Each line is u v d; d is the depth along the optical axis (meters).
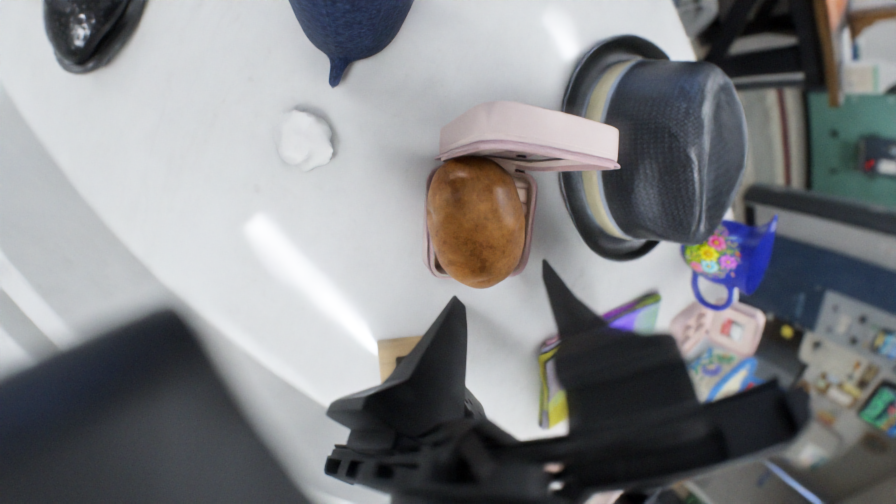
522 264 0.284
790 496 2.300
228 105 0.188
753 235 0.287
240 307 0.239
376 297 0.276
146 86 0.158
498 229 0.196
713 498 3.164
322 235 0.244
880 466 1.049
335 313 0.269
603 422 0.052
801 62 0.502
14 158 0.105
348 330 0.278
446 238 0.199
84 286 0.145
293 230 0.235
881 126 1.186
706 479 3.341
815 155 2.090
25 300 0.105
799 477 2.377
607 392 0.056
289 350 0.266
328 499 0.240
